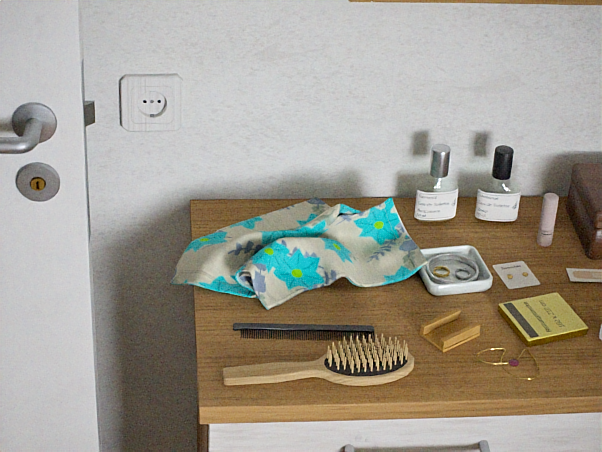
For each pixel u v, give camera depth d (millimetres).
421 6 1808
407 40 1834
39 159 1618
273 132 1895
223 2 1787
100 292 2018
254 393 1590
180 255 1993
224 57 1830
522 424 1635
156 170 1915
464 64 1858
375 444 1635
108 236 1968
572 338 1693
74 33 1533
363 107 1884
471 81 1873
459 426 1629
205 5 1788
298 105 1876
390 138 1913
